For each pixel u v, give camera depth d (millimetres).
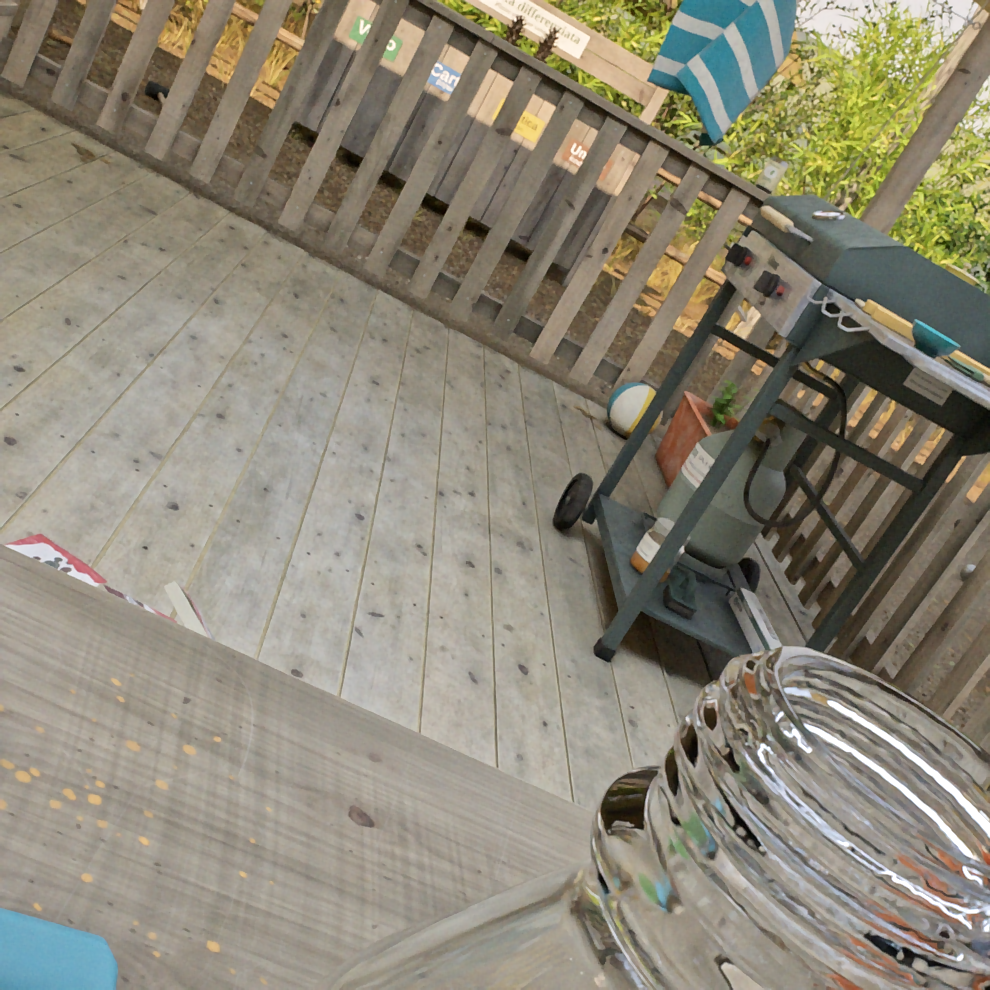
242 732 385
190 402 2619
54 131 3959
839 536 2671
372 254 4152
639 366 4316
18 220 3057
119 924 295
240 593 2035
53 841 307
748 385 6704
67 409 2297
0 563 397
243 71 3935
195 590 1972
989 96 7907
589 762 2141
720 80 3912
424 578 2451
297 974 310
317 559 2285
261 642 1948
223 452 2484
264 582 2108
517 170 6226
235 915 316
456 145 6174
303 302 3712
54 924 256
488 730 2060
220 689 399
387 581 2355
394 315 4131
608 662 2552
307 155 5938
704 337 2951
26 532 1870
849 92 7486
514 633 2441
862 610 3024
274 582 2126
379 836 375
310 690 425
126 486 2155
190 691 390
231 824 346
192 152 4037
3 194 3171
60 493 2021
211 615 1932
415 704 2013
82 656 377
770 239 2693
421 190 4082
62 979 243
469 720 2057
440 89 6078
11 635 369
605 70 6487
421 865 373
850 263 2274
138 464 2250
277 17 3881
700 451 2850
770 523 2593
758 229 2808
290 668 1916
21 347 2429
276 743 389
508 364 4346
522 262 6417
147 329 2860
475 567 2629
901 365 2338
